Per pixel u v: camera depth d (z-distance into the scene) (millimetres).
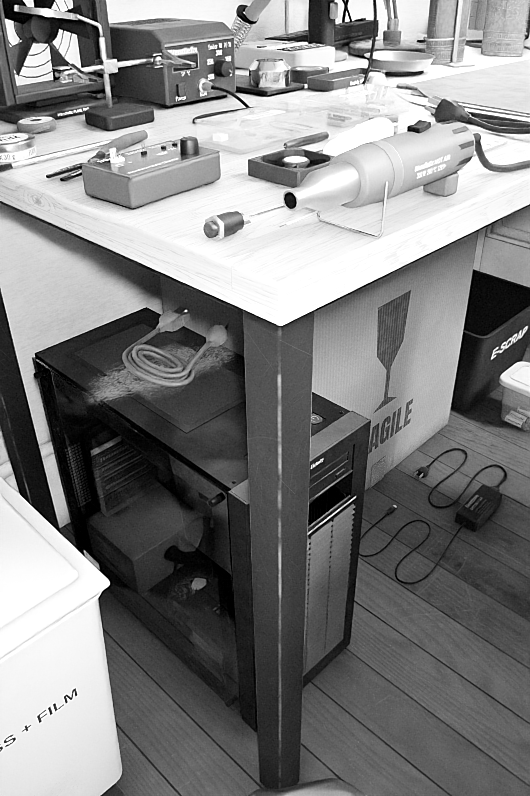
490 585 1208
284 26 1272
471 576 1226
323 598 956
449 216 530
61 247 1124
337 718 1005
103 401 888
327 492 900
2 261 1059
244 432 827
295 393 545
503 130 722
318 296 449
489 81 999
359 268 470
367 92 808
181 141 566
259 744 859
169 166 542
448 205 536
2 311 972
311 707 1021
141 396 893
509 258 1894
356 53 1226
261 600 691
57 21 808
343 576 967
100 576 693
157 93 849
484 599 1183
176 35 822
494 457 1504
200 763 951
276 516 605
